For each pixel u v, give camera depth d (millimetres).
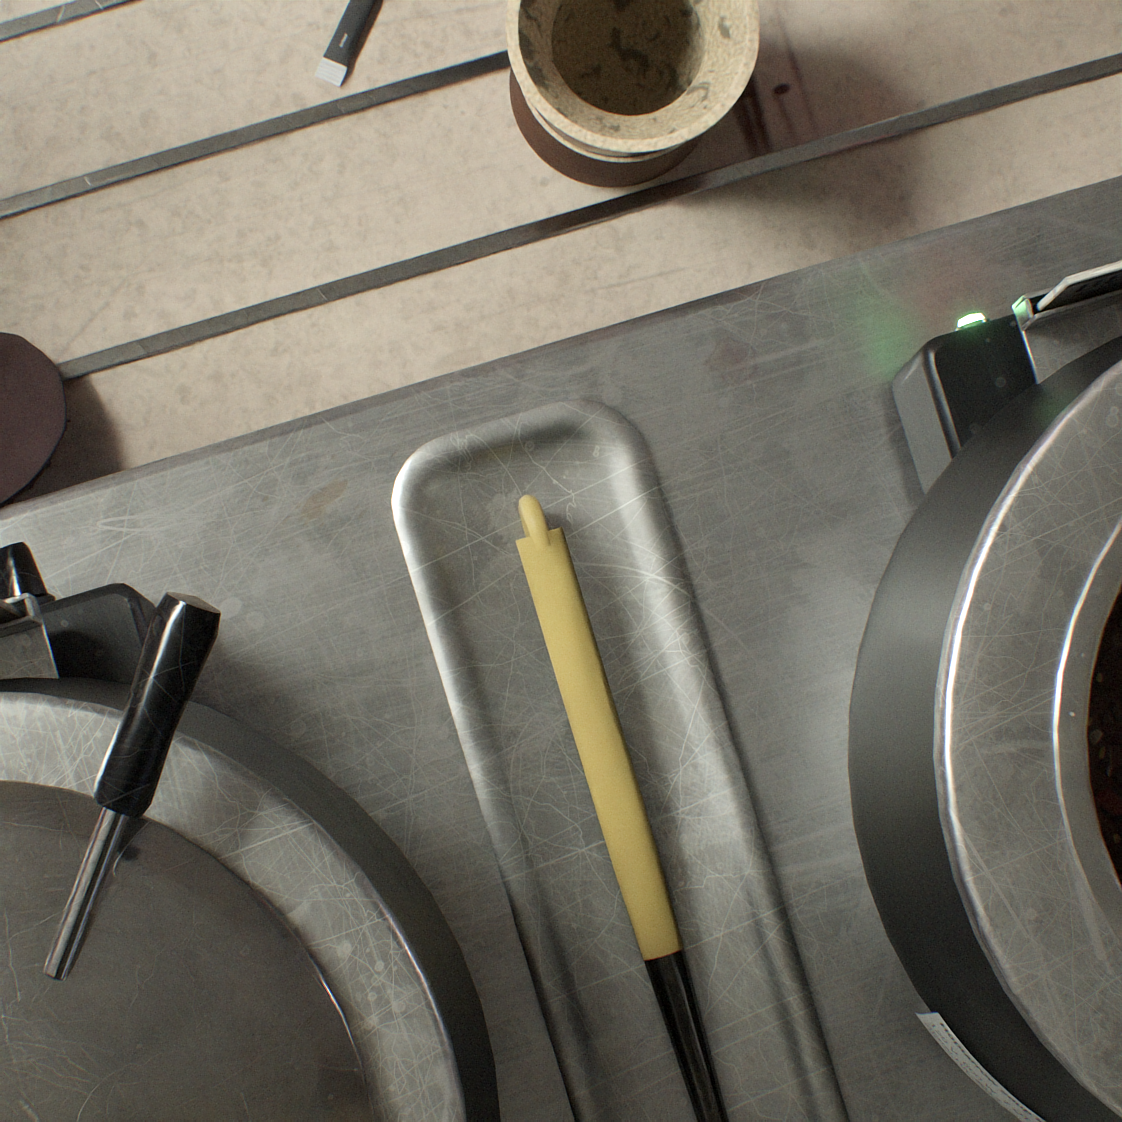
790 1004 1328
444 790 1338
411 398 1351
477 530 1346
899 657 1159
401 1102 1055
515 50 1297
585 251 1420
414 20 1427
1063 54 1433
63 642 1227
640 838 1313
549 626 1310
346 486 1347
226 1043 1033
